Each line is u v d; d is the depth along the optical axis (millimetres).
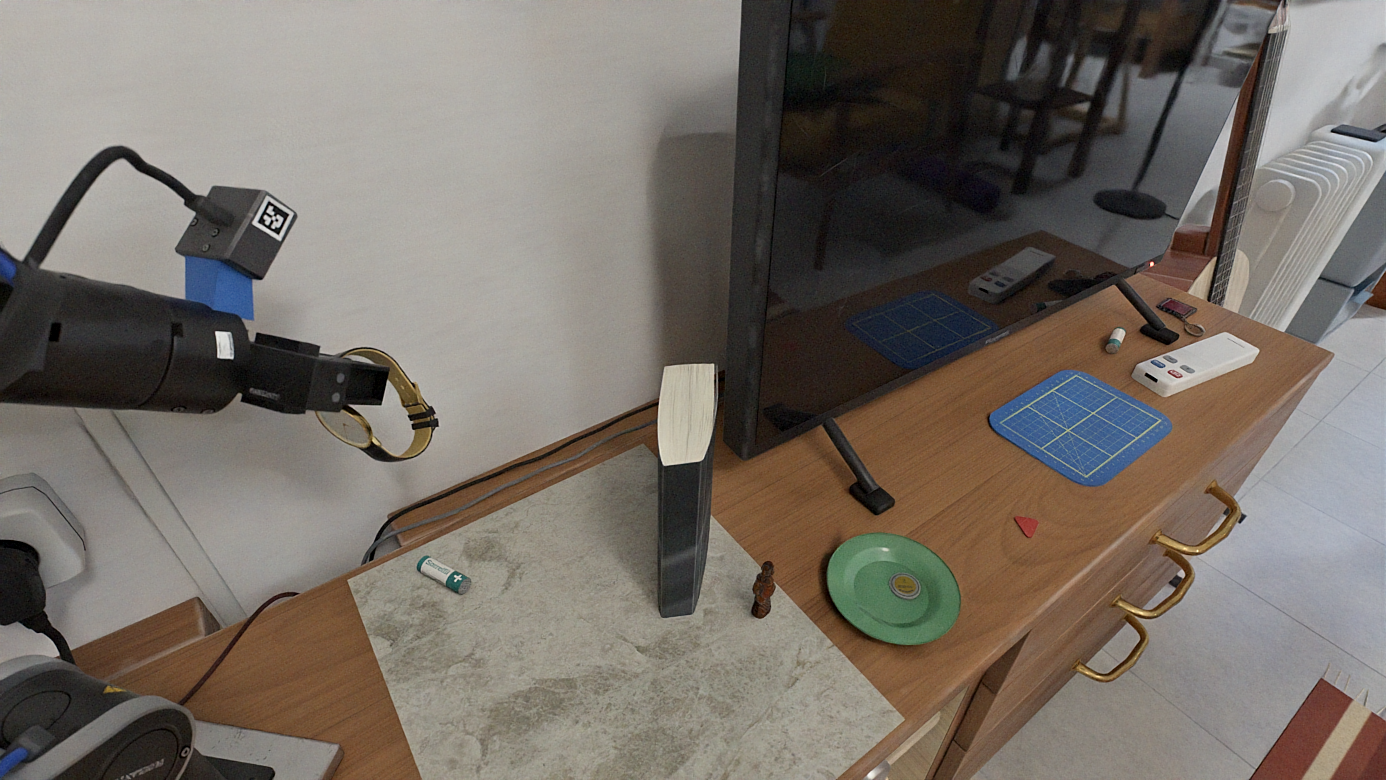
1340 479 1488
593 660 534
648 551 617
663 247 690
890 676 529
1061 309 866
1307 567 1302
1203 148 854
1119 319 941
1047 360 862
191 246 352
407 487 651
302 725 492
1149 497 680
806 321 584
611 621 561
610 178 614
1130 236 866
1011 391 811
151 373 312
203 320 337
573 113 563
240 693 510
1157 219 885
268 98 437
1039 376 835
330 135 468
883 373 699
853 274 587
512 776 466
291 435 558
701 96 628
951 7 493
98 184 409
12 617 442
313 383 335
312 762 459
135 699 344
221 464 536
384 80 470
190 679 518
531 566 603
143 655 532
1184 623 1203
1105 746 1035
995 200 652
